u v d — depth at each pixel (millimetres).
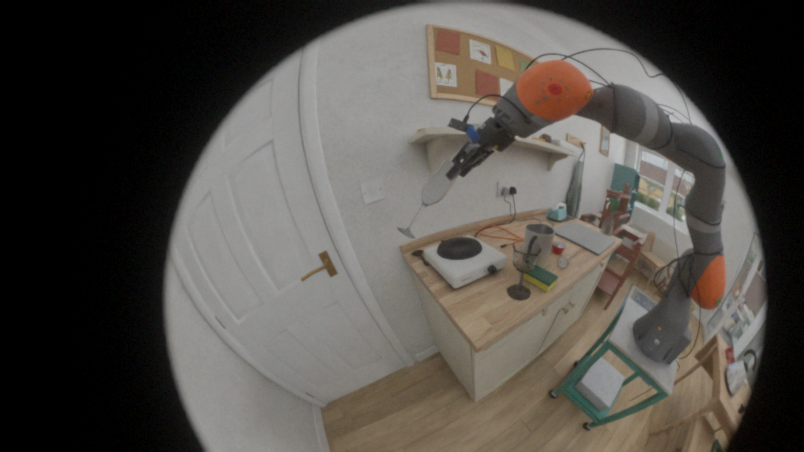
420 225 726
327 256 555
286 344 599
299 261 493
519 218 1007
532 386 1110
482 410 1020
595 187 1344
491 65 304
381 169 492
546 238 505
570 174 1032
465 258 547
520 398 1057
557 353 1278
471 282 560
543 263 577
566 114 163
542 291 512
